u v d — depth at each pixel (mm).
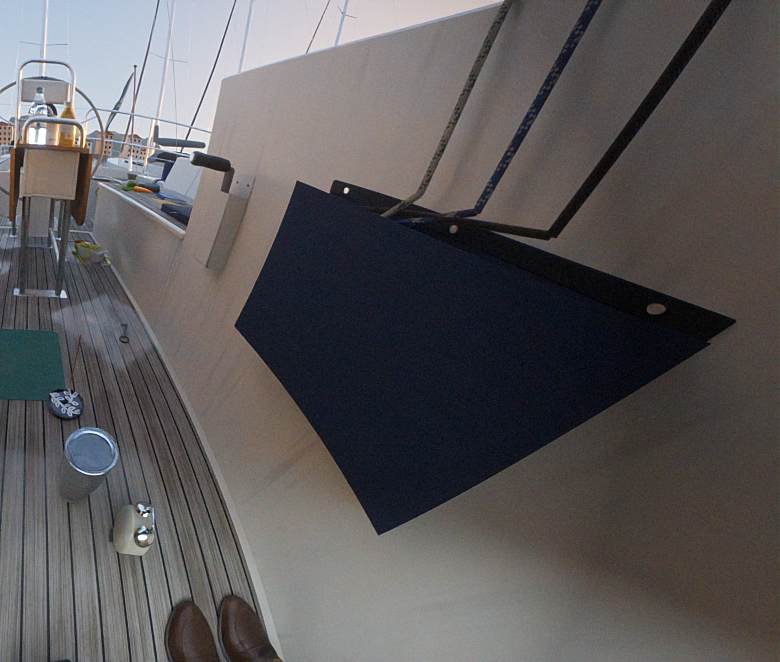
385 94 172
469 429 102
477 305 100
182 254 895
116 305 1276
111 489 605
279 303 390
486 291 92
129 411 792
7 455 673
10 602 414
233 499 564
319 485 340
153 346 1043
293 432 424
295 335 352
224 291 676
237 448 586
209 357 744
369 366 221
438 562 120
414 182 175
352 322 247
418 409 155
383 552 192
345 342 257
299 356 343
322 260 294
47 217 1974
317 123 308
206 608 378
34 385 861
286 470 424
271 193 470
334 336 276
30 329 1093
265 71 383
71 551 495
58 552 493
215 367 712
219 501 561
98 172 2608
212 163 524
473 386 102
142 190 1652
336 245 268
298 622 279
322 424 293
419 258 155
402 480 161
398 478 166
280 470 440
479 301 98
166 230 1002
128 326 1143
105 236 1858
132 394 845
